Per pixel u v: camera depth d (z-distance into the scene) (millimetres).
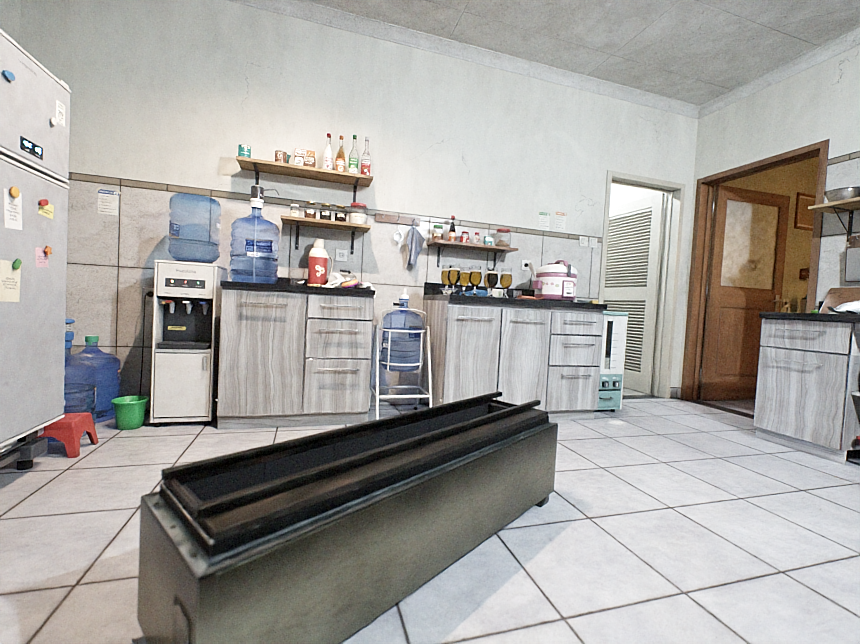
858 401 2252
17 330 1426
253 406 2286
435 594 1066
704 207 3726
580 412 2886
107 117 2410
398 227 2971
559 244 3387
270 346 2297
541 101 3269
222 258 2633
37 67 1470
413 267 3019
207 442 2064
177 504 795
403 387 2824
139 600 874
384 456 1046
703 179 3681
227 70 2587
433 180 3032
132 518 1345
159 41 2469
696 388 3792
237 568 679
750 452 2367
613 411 3172
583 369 2828
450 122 3049
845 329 2226
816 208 2653
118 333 2481
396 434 1359
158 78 2477
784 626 1019
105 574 1076
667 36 2785
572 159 3383
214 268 2284
